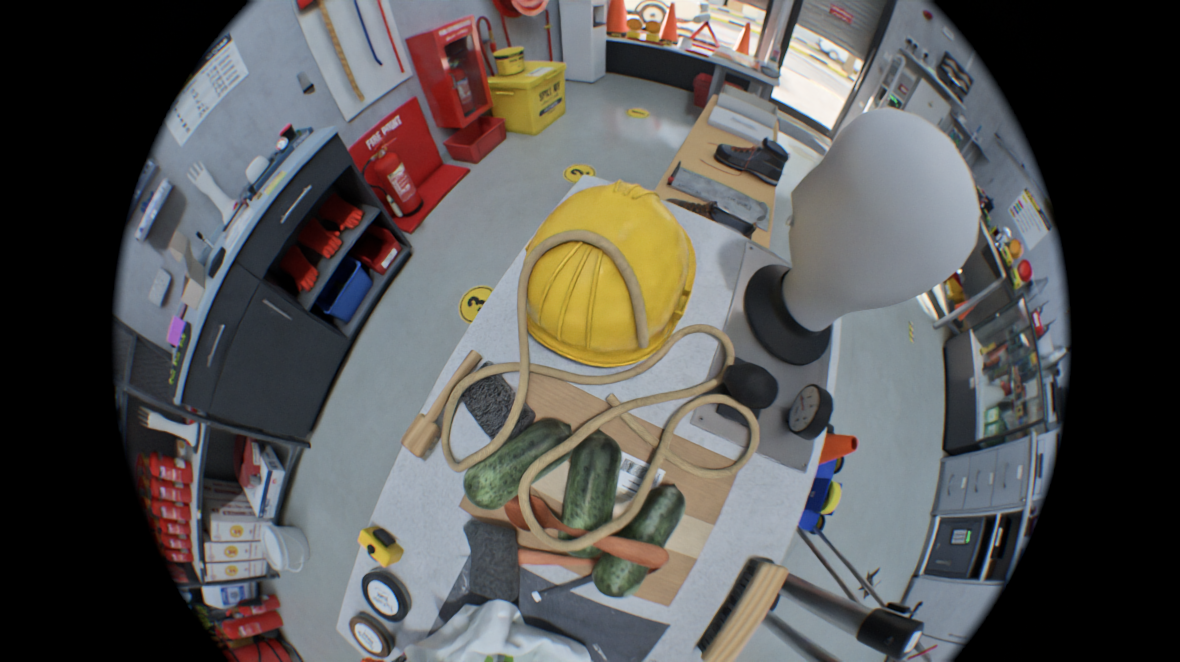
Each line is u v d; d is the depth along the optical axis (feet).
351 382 3.892
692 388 1.179
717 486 1.057
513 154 5.698
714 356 1.262
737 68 3.645
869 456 3.312
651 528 0.851
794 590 1.325
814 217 0.725
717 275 1.421
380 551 0.832
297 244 3.171
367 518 3.125
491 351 1.289
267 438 2.481
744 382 1.018
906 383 3.712
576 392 1.208
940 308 4.380
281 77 1.230
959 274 3.715
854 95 4.687
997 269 1.943
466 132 5.632
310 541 2.791
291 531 2.575
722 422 1.141
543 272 1.015
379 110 3.381
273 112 1.517
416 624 0.798
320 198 3.231
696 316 1.339
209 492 1.355
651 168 5.437
